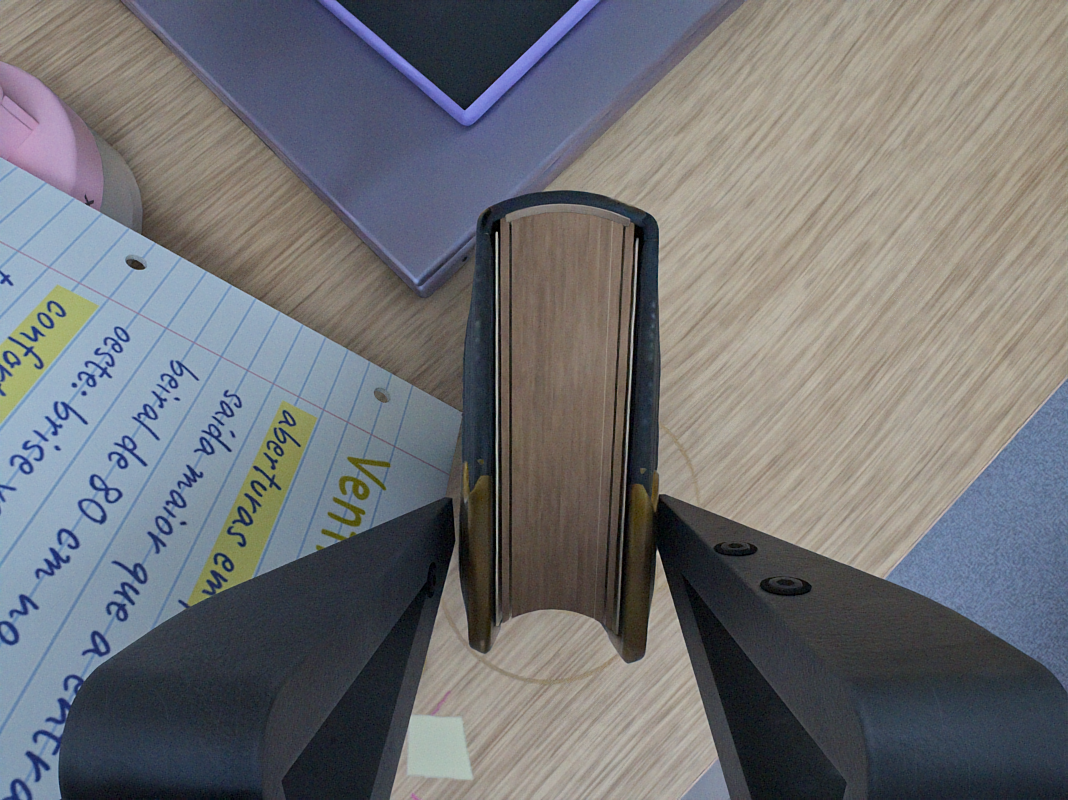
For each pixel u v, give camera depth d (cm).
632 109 27.9
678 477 25.4
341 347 24.4
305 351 23.4
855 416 25.6
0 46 29.3
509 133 25.6
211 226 27.6
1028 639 50.6
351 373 24.0
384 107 25.9
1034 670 6.9
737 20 28.4
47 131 22.7
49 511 16.3
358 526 20.8
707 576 11.1
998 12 28.1
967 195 26.9
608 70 25.9
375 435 23.0
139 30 29.2
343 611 8.9
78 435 17.7
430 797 23.9
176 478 18.5
